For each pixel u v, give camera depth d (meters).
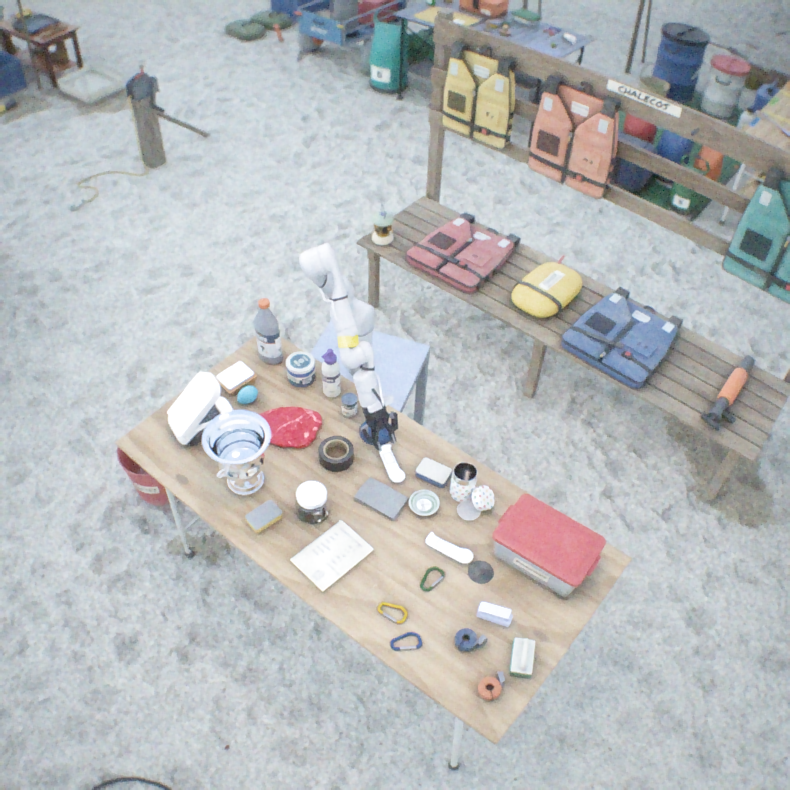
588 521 3.316
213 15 6.979
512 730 2.698
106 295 4.199
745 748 2.630
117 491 3.340
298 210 4.757
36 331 3.998
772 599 3.059
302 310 4.147
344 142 5.323
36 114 5.649
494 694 2.017
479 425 3.657
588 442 3.607
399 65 5.672
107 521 3.235
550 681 2.828
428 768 2.598
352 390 2.768
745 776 2.556
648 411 3.745
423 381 3.142
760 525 3.309
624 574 3.143
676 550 3.222
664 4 7.709
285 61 6.232
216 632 2.923
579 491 3.420
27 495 3.301
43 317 4.072
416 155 5.229
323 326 4.069
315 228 4.635
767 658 2.878
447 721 2.719
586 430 3.655
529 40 5.017
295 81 5.970
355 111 5.637
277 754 2.613
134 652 2.845
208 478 2.497
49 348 3.915
